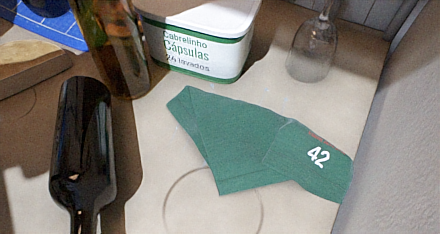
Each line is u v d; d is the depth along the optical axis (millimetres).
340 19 584
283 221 436
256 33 567
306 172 448
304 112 505
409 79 417
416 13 542
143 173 460
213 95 488
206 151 459
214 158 452
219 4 443
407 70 446
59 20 565
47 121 490
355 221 403
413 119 341
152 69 531
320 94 518
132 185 452
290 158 452
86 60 536
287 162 450
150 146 476
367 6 549
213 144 460
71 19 567
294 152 454
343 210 488
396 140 370
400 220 273
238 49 459
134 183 453
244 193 451
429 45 398
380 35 571
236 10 440
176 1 444
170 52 492
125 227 429
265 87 522
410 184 282
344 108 509
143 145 477
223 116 475
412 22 554
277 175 450
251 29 479
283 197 450
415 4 509
